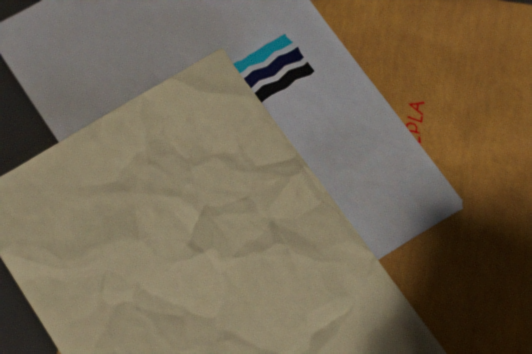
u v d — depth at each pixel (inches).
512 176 24.14
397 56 25.11
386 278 23.27
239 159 24.15
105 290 23.19
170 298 23.10
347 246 23.47
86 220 23.71
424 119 24.59
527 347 22.87
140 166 24.09
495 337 22.94
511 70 25.00
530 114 24.63
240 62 25.01
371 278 23.25
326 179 24.06
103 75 24.91
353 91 24.75
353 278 23.25
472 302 23.19
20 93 24.84
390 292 23.17
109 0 25.56
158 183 23.96
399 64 25.04
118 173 24.04
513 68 25.01
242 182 23.98
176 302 23.07
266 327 22.91
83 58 25.07
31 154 24.34
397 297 23.14
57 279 23.29
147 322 22.95
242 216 23.71
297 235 23.57
